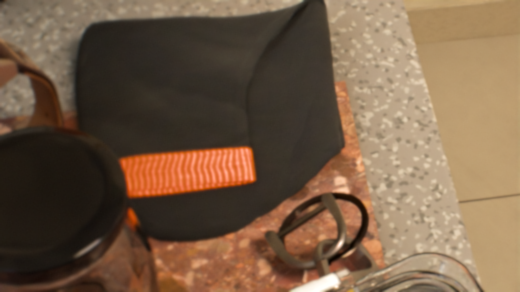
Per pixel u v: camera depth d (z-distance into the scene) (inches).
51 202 15.51
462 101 70.31
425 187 20.79
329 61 21.69
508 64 72.45
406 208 20.48
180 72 21.45
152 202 19.81
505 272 62.93
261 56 21.78
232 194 20.02
